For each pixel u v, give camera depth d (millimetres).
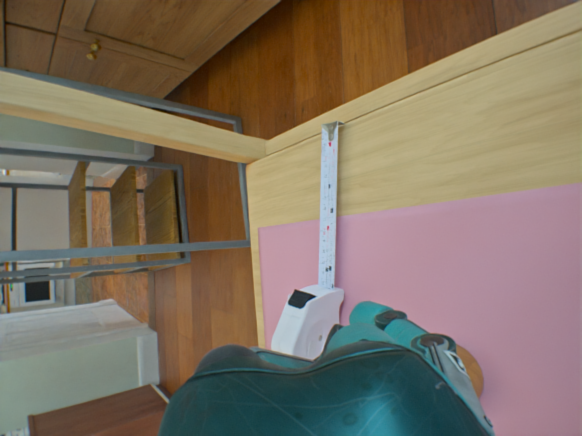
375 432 50
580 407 163
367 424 51
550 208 179
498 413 196
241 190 1181
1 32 872
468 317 214
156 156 1941
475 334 210
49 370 1554
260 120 1146
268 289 381
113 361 1774
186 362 1614
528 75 187
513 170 195
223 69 1348
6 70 742
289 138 382
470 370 195
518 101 192
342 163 299
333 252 292
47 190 3293
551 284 178
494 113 203
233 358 75
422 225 241
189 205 1578
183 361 1642
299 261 341
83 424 1414
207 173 1439
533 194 186
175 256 1542
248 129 1201
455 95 222
